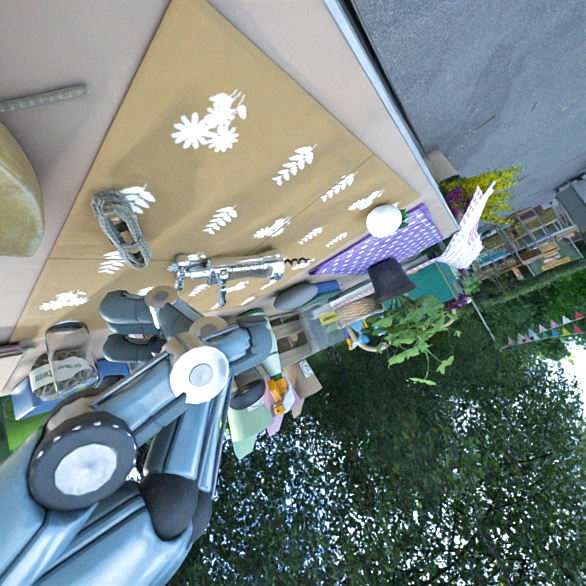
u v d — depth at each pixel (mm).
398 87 1182
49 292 235
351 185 269
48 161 131
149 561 75
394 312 742
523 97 1653
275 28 117
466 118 1622
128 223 166
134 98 119
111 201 154
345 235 404
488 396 8018
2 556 62
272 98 146
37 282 215
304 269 490
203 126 145
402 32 952
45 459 67
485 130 1853
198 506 98
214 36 109
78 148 131
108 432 73
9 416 4680
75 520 70
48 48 95
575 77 1674
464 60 1187
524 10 1067
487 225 5636
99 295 276
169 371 84
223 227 248
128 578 72
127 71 110
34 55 95
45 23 89
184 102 129
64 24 91
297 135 178
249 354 97
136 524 75
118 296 136
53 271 210
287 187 228
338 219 336
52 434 70
